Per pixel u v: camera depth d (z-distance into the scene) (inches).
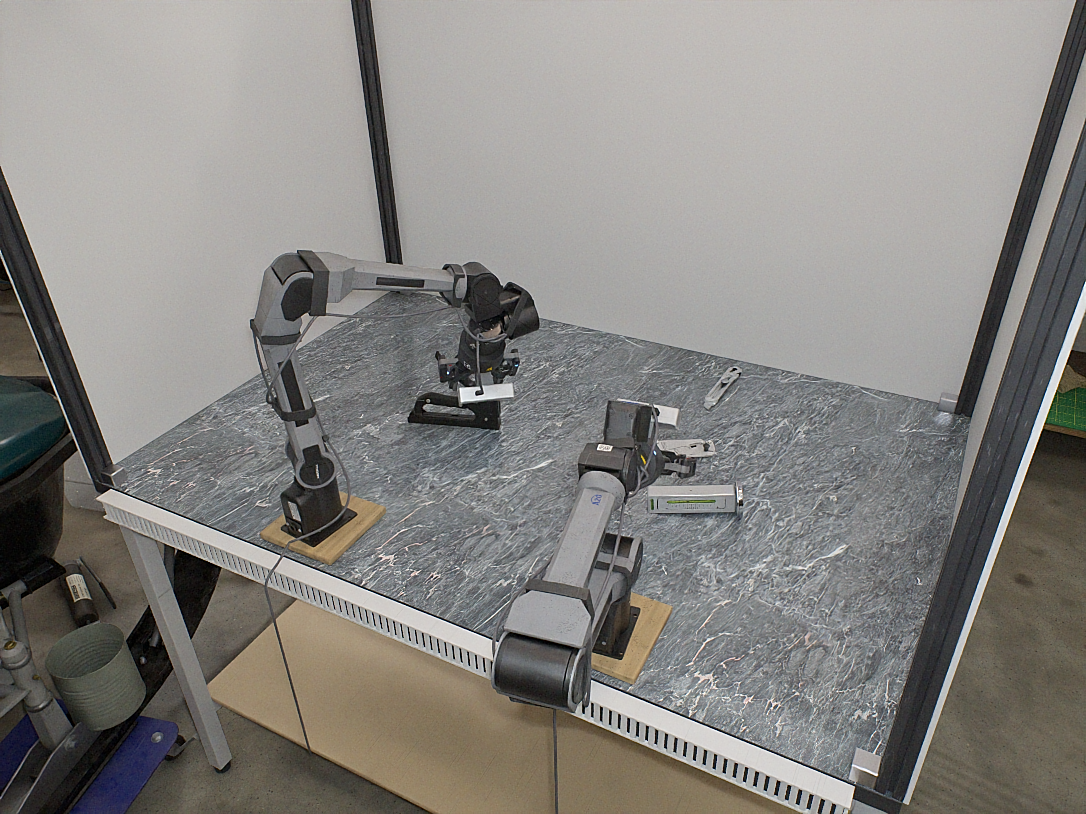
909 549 50.55
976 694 81.37
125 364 58.59
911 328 62.32
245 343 68.09
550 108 67.20
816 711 41.02
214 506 55.50
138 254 57.46
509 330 51.20
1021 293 46.24
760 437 60.81
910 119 55.62
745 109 60.19
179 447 61.40
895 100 55.49
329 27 68.22
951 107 54.21
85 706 72.71
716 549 50.89
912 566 49.32
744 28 57.62
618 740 67.41
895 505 54.03
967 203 56.49
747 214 63.88
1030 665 84.18
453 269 48.47
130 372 59.10
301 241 71.03
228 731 79.67
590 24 62.42
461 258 78.89
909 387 64.62
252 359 69.20
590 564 34.70
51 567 79.79
